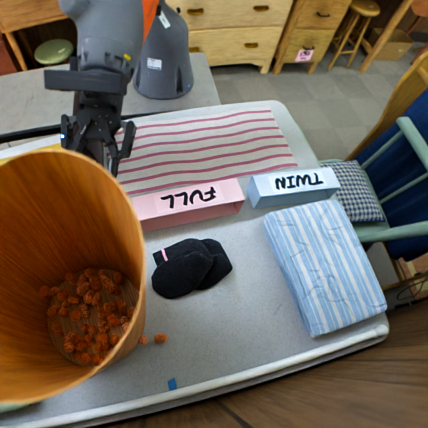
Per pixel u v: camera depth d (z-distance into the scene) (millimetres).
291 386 433
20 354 352
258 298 529
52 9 1091
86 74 307
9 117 815
